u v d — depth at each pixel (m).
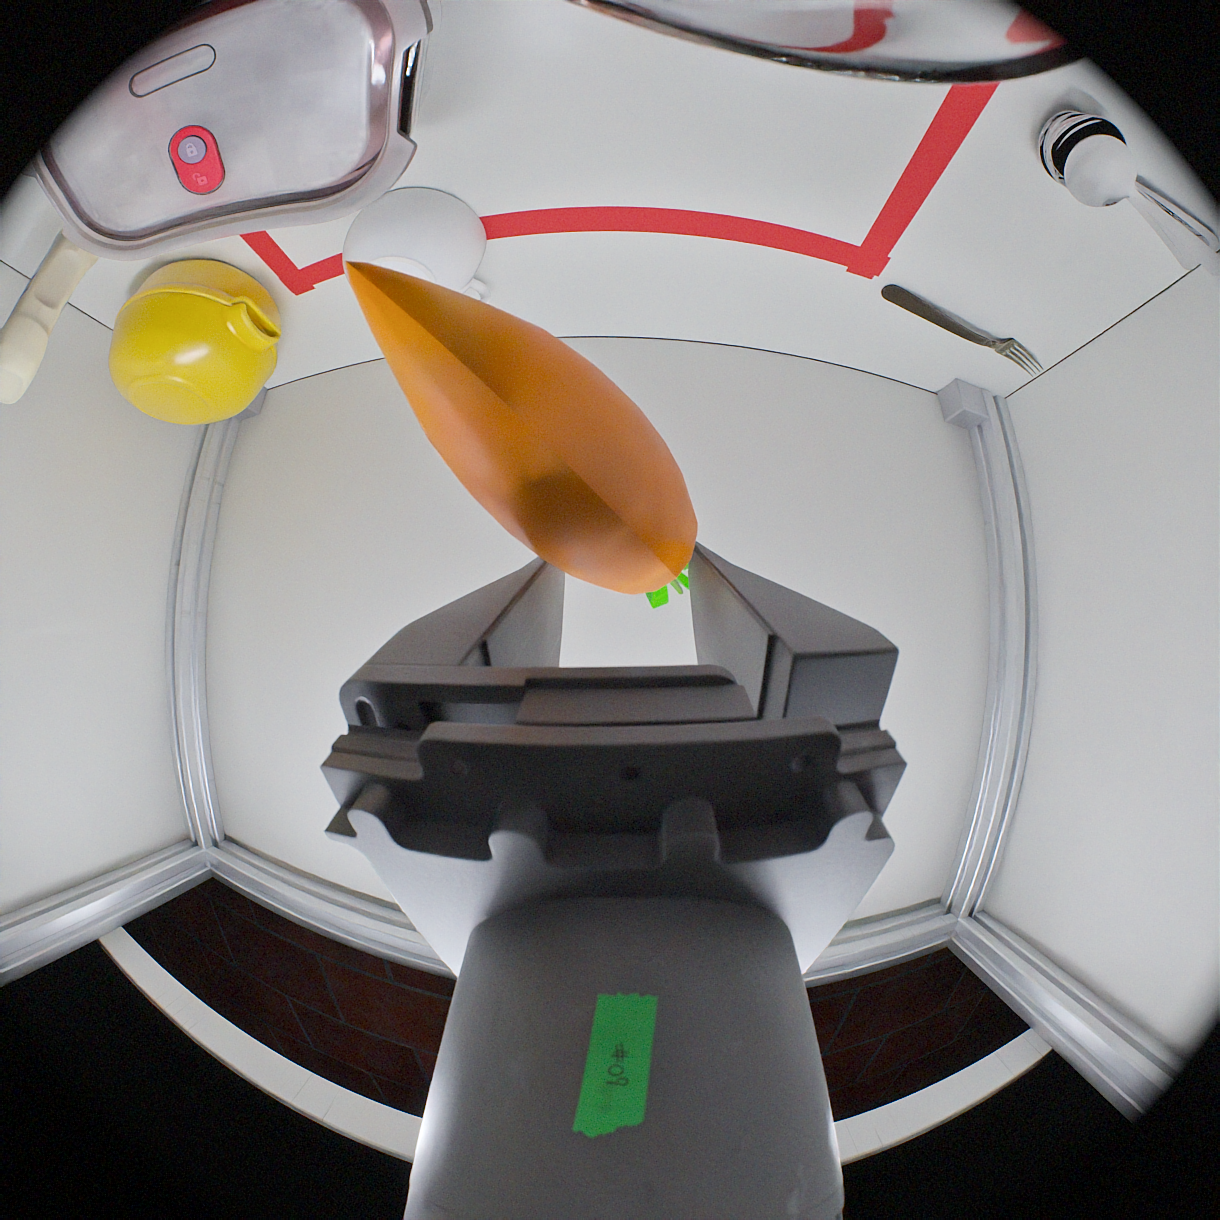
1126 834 0.111
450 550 0.320
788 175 0.134
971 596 0.301
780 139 0.109
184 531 0.294
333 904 0.293
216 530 0.334
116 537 0.213
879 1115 0.091
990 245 0.119
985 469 0.292
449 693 0.055
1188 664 0.085
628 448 0.077
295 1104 0.079
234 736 0.321
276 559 0.327
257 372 0.223
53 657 0.137
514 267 0.235
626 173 0.151
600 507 0.079
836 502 0.310
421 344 0.050
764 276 0.227
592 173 0.152
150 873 0.190
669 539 0.100
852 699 0.061
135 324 0.109
